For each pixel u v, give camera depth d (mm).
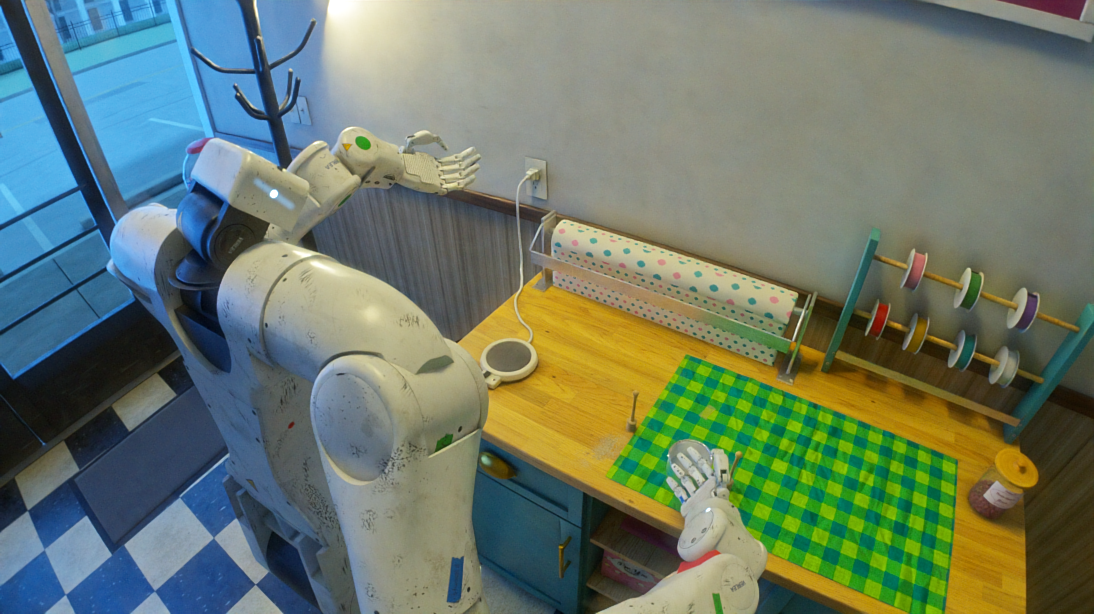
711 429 1040
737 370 1170
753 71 957
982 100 737
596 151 1277
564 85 1217
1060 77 639
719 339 1197
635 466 979
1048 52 632
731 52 960
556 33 1146
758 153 1051
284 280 370
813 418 1047
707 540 581
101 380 2257
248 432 485
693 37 984
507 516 1305
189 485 1943
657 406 1093
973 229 861
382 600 319
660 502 915
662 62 1053
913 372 1093
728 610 507
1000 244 841
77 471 1958
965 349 917
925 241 934
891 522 841
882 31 777
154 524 1785
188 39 2058
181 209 419
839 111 904
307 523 532
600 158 1283
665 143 1162
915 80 790
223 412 498
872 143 900
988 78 712
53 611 1449
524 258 1629
